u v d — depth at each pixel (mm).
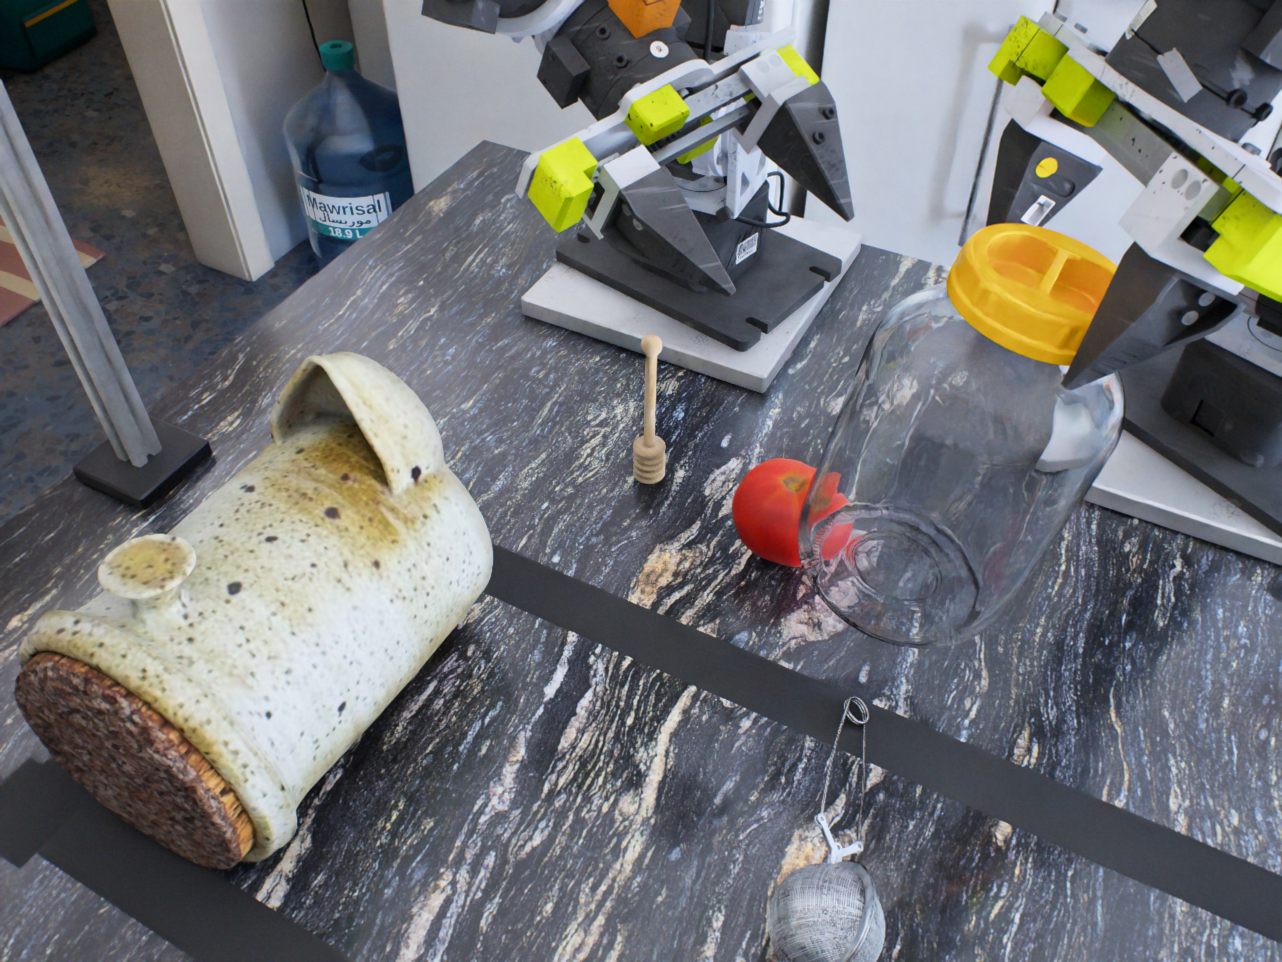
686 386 760
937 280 846
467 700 583
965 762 557
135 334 2247
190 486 694
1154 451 690
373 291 838
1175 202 346
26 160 550
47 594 634
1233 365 647
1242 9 343
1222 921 500
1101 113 392
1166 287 355
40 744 565
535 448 717
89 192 2629
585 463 708
